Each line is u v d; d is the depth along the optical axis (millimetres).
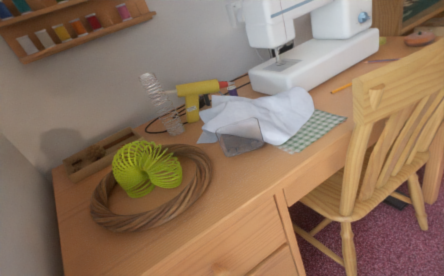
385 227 1095
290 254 651
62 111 772
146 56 837
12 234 445
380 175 709
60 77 739
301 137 573
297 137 577
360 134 475
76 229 527
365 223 1134
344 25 747
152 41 830
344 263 841
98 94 805
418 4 1019
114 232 490
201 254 483
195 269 489
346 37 766
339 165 619
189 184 497
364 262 1003
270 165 526
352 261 814
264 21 636
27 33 658
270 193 483
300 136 577
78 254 469
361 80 396
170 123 765
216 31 927
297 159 518
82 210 575
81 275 428
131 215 473
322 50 758
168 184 527
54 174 756
